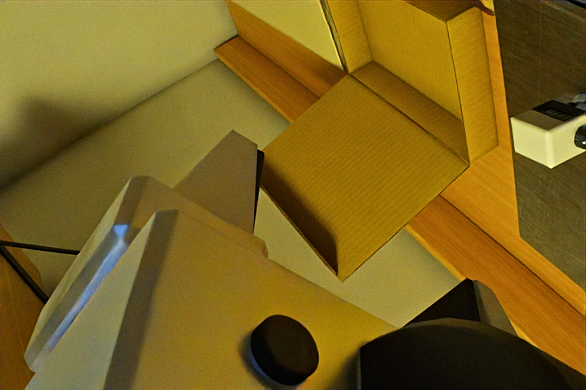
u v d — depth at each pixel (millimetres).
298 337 54
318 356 54
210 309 53
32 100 1349
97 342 52
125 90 1443
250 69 1350
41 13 1263
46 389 64
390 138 763
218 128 1295
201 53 1485
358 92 835
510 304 763
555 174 504
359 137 789
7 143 1369
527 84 471
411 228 902
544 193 536
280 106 1216
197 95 1415
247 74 1339
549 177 515
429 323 55
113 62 1396
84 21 1317
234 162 102
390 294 878
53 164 1409
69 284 79
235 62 1392
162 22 1402
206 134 1293
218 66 1480
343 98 843
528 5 415
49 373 67
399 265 909
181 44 1450
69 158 1403
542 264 751
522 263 801
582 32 381
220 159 99
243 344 52
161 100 1451
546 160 393
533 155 405
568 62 411
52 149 1429
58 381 60
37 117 1374
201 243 57
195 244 57
